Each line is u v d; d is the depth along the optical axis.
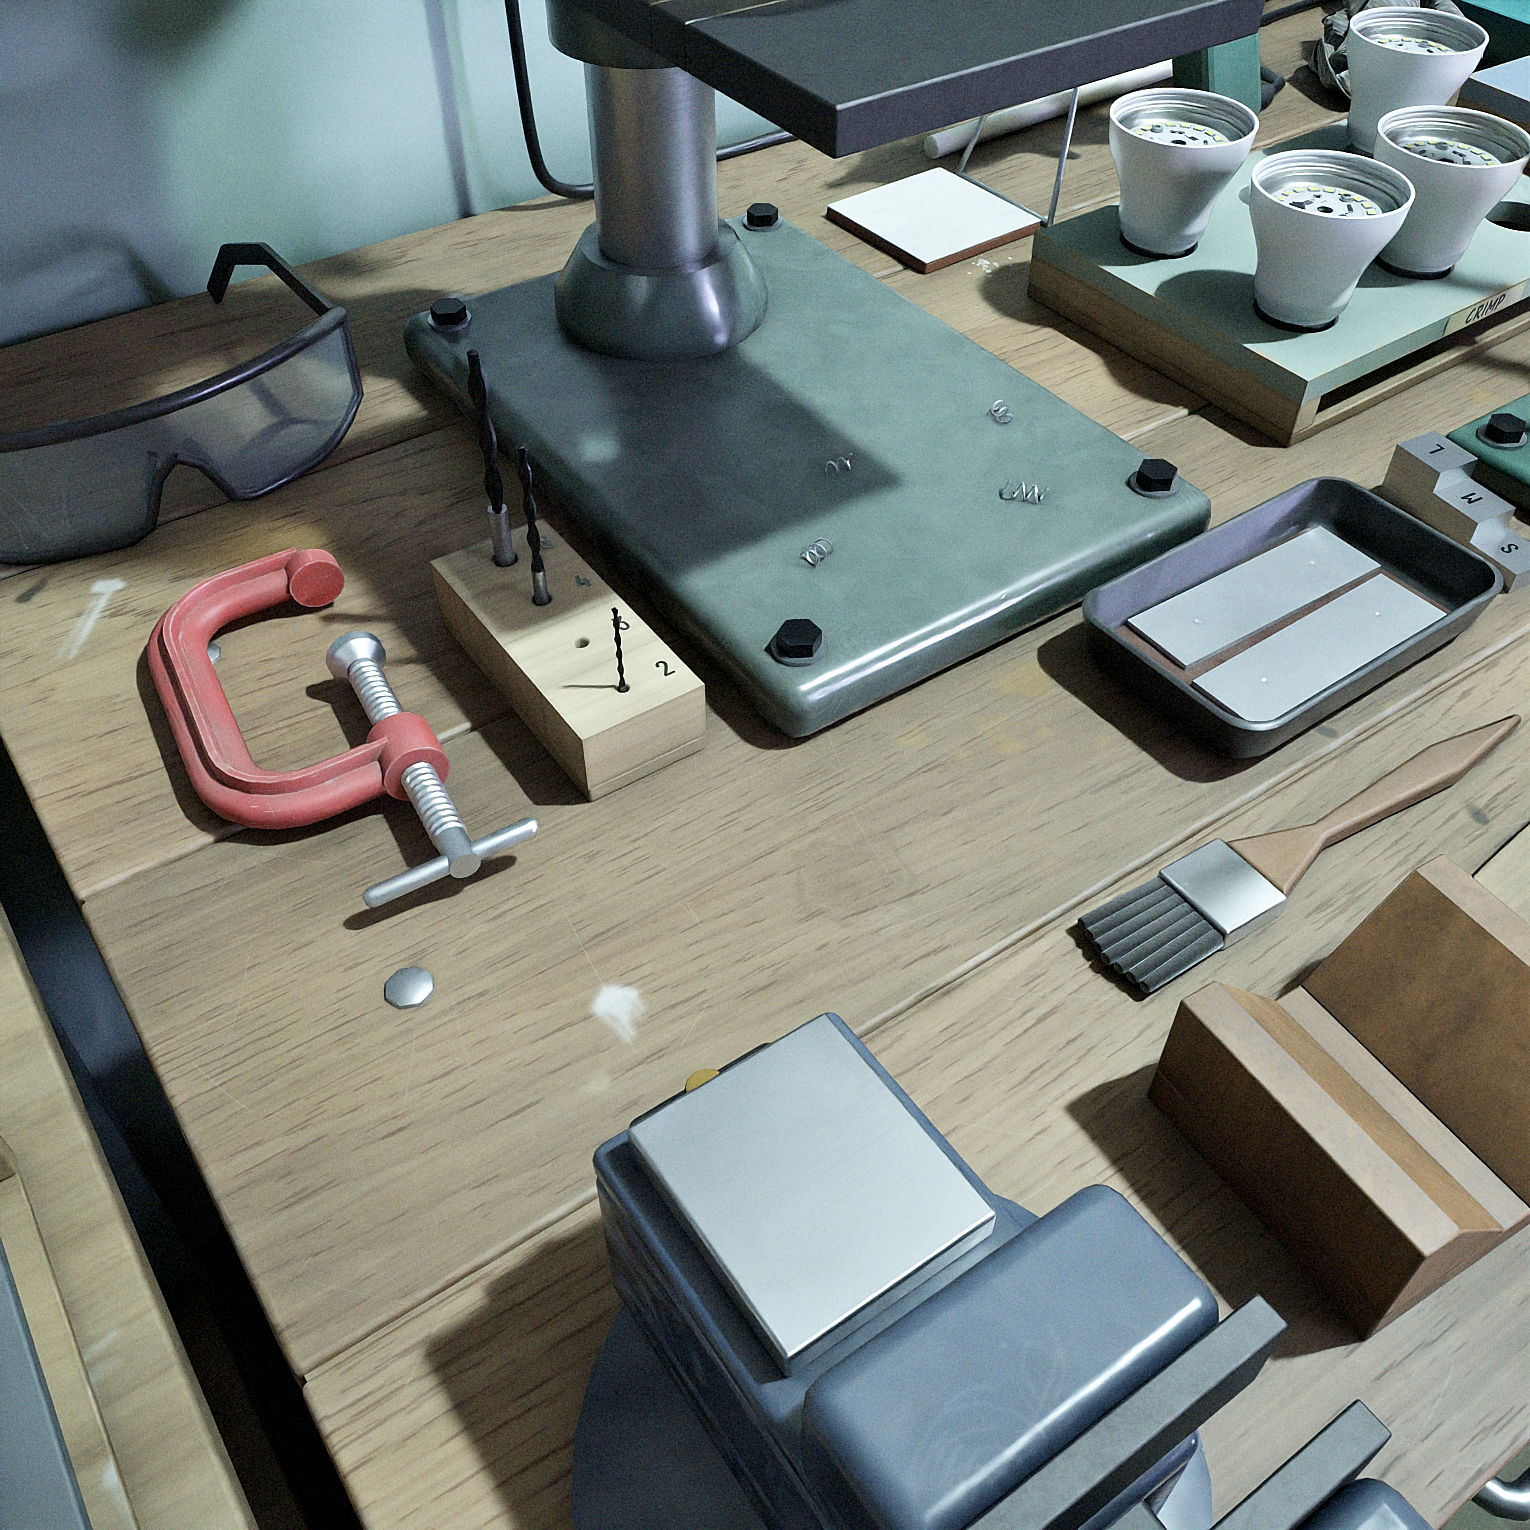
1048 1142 0.342
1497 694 0.451
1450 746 0.425
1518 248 0.597
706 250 0.544
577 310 0.547
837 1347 0.237
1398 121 0.573
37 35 0.544
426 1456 0.292
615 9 0.378
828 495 0.485
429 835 0.391
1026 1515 0.186
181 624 0.452
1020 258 0.650
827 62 0.336
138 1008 0.367
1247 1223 0.328
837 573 0.456
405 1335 0.309
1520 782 0.424
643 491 0.486
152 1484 0.306
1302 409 0.534
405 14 0.617
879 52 0.341
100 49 0.559
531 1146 0.340
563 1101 0.349
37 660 0.458
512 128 0.676
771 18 0.356
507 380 0.535
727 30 0.350
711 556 0.462
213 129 0.600
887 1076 0.274
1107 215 0.616
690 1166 0.251
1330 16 0.806
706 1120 0.258
